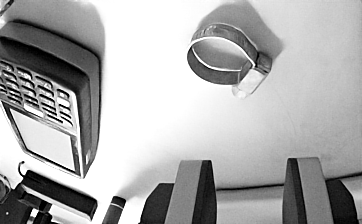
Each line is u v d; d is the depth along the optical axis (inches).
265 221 9.18
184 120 7.02
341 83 4.65
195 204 2.15
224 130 6.87
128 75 6.26
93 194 15.56
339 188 2.15
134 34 5.24
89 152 8.42
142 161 9.72
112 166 10.98
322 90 4.93
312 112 5.47
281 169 7.56
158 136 8.02
